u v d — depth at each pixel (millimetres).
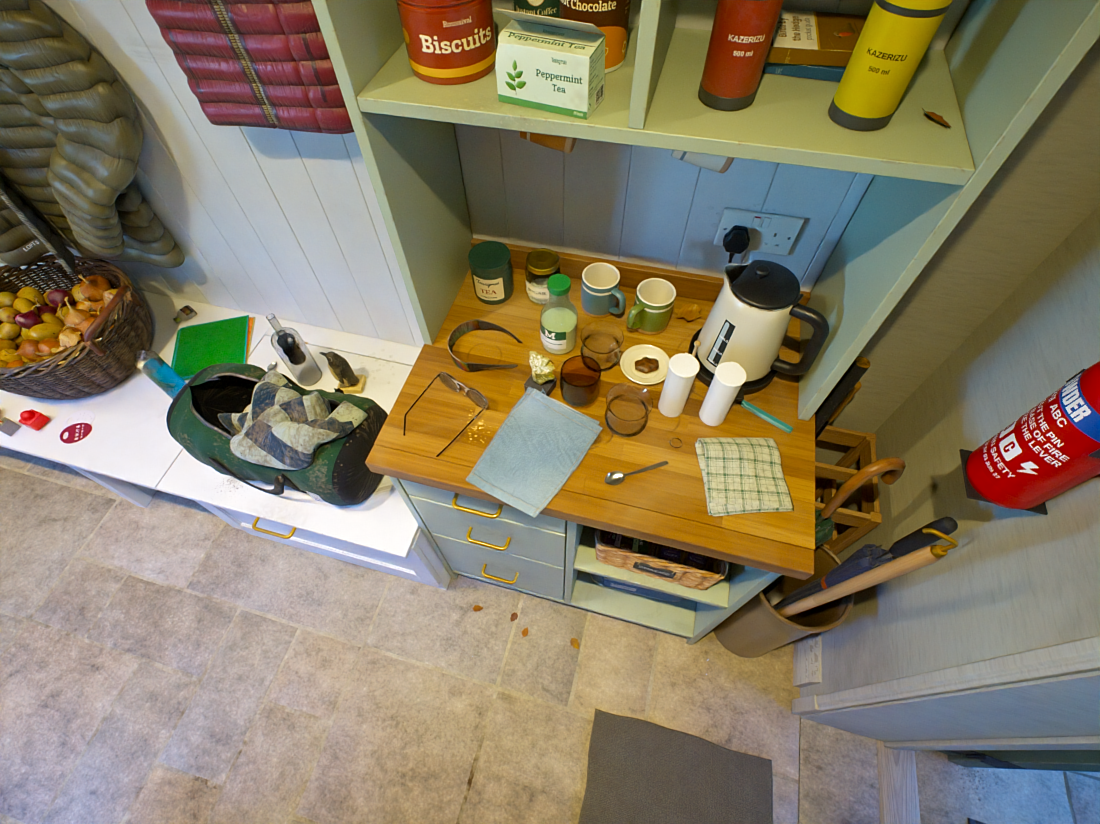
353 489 1292
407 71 750
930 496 1132
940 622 1012
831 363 907
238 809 1459
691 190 1005
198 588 1789
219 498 1432
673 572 1186
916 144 617
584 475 976
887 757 1469
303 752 1526
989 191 878
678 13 782
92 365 1510
